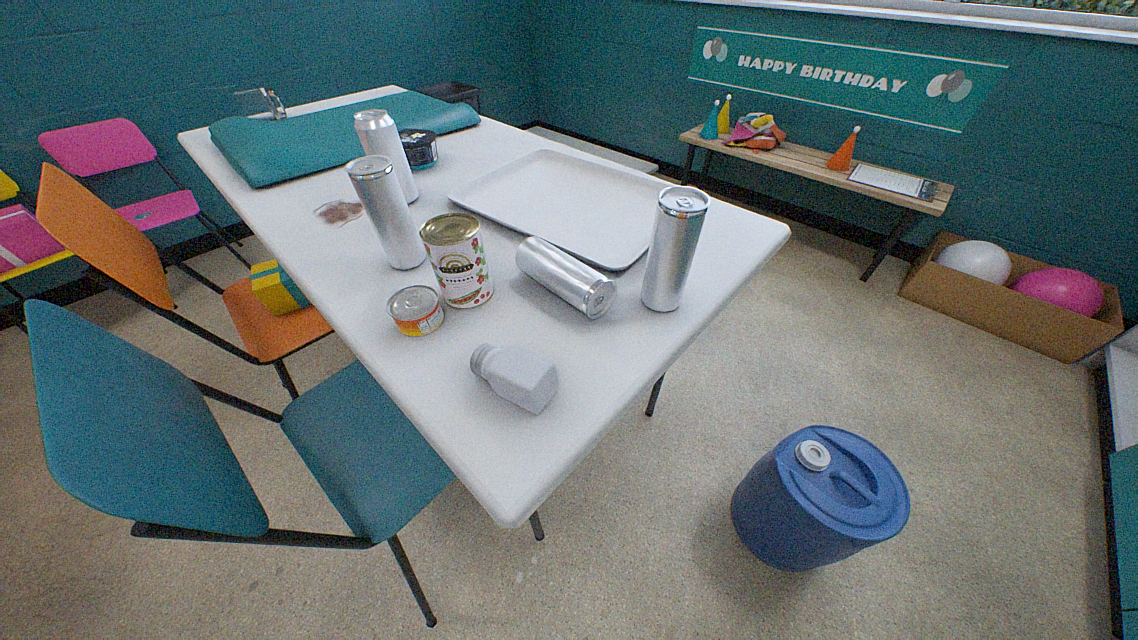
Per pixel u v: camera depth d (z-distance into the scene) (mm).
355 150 849
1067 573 898
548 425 383
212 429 483
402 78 2146
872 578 898
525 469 351
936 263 1463
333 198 731
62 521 992
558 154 832
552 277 485
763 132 1730
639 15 2025
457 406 399
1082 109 1212
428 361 442
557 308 506
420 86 2240
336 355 1403
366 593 884
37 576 902
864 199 1785
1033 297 1318
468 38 2300
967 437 1155
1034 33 1187
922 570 908
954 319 1521
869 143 1655
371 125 594
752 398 1261
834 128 1712
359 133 604
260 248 1907
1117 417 1071
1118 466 959
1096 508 1002
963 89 1372
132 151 1476
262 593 883
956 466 1090
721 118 1881
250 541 392
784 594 879
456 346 459
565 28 2377
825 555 748
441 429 380
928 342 1433
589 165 797
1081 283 1289
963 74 1352
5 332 1497
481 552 945
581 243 609
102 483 281
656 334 471
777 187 2031
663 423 1198
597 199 714
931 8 1411
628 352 451
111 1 1310
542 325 483
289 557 936
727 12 1746
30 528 979
